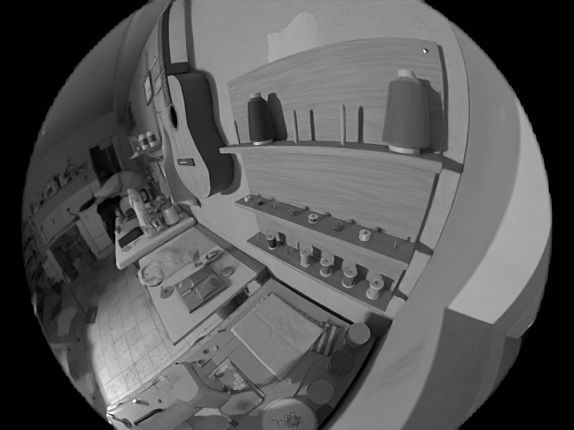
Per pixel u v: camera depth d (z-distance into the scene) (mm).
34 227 993
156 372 909
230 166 534
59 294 1373
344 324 543
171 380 230
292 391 382
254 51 277
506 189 57
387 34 133
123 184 1627
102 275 1881
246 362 466
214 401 250
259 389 393
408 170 225
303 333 534
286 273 690
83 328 1055
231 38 280
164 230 1084
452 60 97
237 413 324
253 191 518
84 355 760
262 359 470
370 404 149
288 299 660
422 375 88
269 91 302
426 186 217
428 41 96
